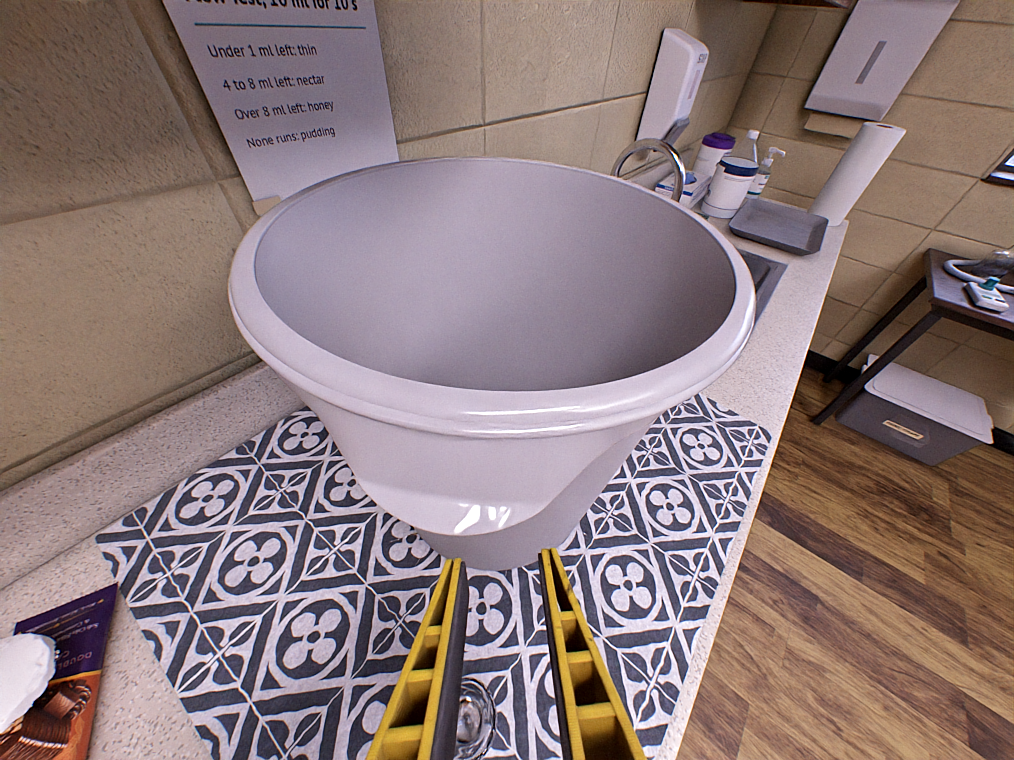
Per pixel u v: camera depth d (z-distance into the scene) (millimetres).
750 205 1294
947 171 1422
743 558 1336
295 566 408
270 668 346
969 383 1720
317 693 336
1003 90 1252
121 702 326
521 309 454
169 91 315
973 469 1687
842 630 1196
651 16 821
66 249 313
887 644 1177
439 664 67
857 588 1290
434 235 373
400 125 490
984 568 1370
